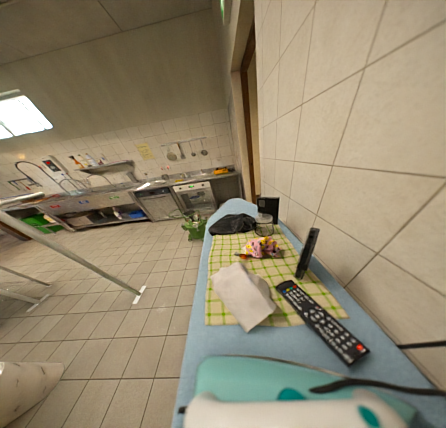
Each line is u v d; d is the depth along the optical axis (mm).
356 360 201
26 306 1279
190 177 2382
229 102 1650
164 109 1936
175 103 1894
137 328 954
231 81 1267
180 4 1317
